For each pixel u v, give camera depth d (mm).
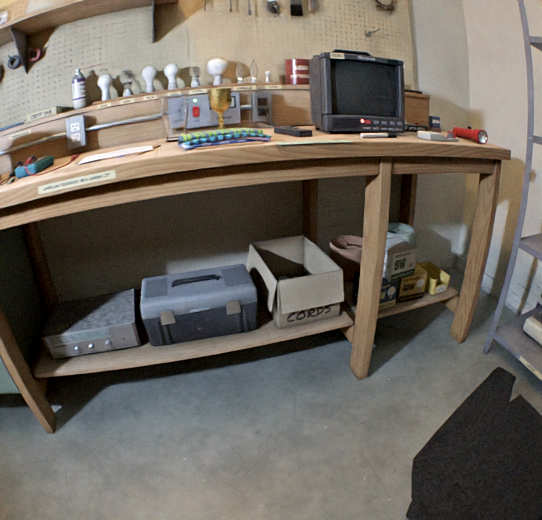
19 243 1187
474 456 896
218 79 1218
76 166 814
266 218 1643
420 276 1375
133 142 1191
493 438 941
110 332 1150
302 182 1616
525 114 1293
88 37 1045
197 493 904
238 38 1226
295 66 1238
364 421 1146
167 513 826
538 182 1337
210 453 1052
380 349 1497
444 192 1867
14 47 936
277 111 1288
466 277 1380
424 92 1572
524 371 1220
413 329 1603
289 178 924
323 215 1716
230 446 1081
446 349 1445
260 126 1298
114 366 1120
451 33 1447
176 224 1537
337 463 995
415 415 1137
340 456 1019
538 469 752
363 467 968
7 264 1053
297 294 1239
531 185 1389
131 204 1441
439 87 1579
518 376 1203
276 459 1028
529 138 954
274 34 1253
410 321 1663
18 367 929
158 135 1207
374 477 925
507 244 1641
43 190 709
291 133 982
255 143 839
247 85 1228
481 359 1348
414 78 1525
